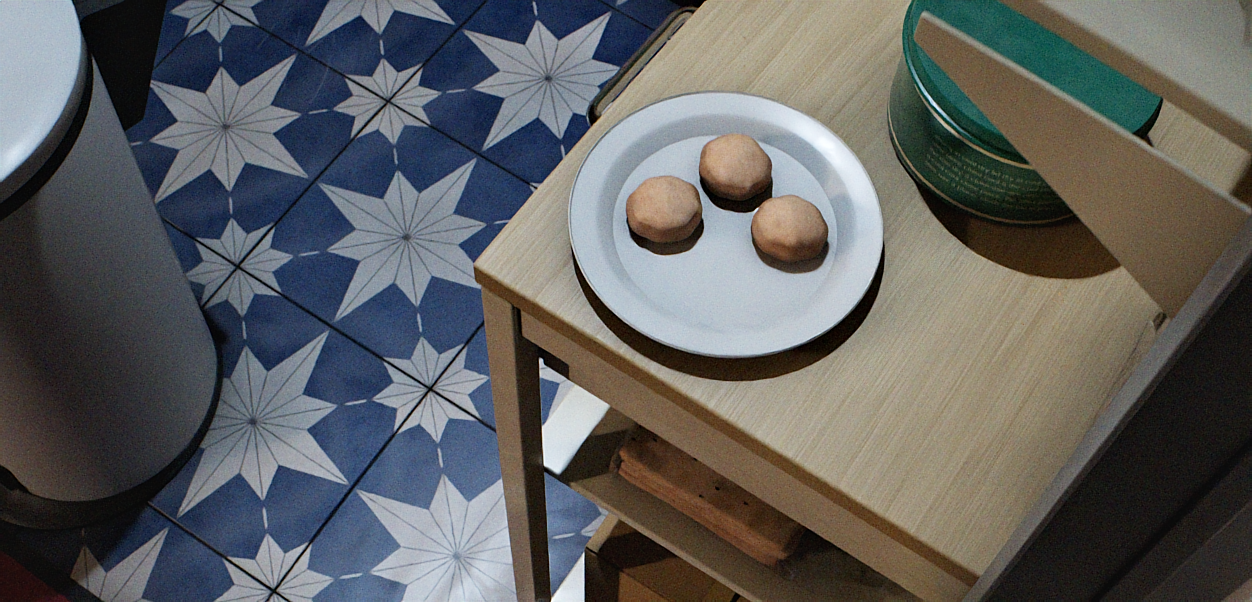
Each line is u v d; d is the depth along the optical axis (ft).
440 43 6.061
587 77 6.140
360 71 5.944
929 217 2.921
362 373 5.523
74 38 3.607
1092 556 2.354
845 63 3.007
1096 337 2.907
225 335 5.460
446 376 5.586
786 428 2.714
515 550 4.081
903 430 2.759
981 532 2.724
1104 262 2.969
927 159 2.856
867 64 3.017
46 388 4.314
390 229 5.737
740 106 2.865
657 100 2.890
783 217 2.748
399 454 5.451
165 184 5.609
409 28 6.057
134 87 4.035
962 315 2.863
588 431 3.711
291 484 5.331
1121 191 1.707
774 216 2.753
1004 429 2.801
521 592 4.412
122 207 4.097
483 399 5.586
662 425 3.080
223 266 5.547
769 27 3.001
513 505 3.758
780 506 3.113
